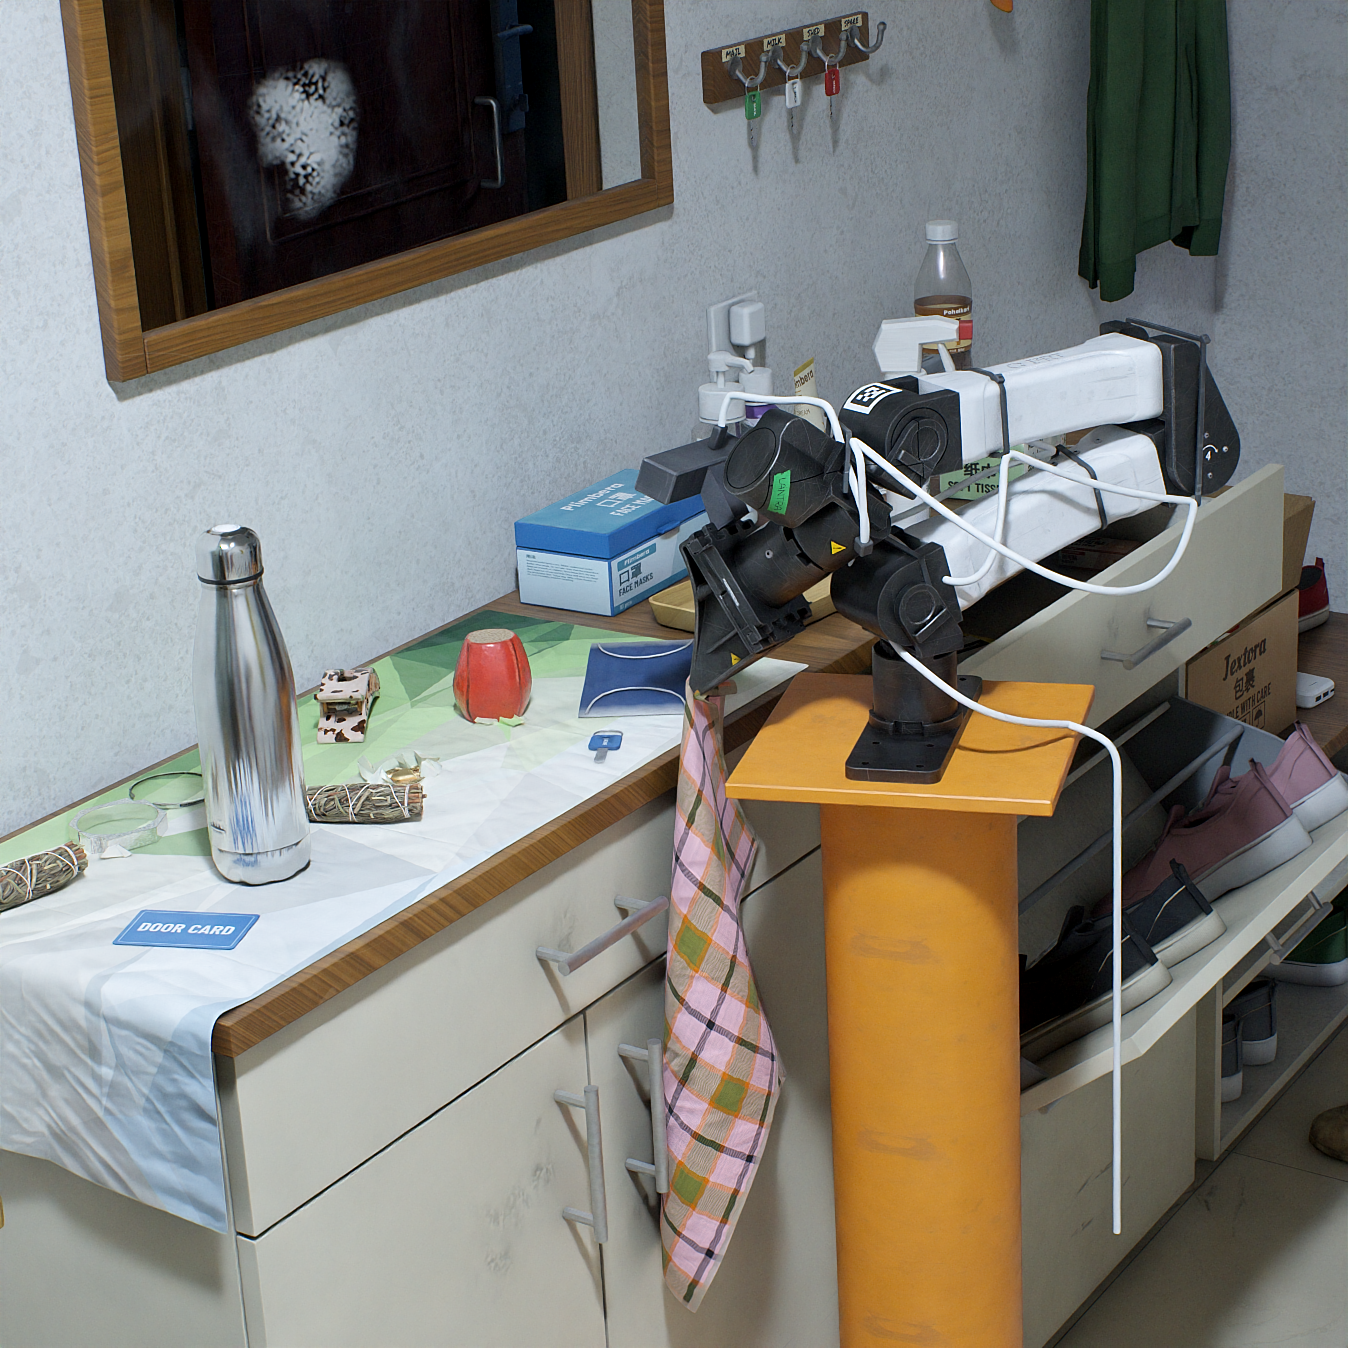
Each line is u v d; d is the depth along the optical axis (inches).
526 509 101.07
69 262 80.79
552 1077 82.13
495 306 97.78
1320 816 110.54
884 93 117.87
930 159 121.99
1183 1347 117.07
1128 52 128.56
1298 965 143.00
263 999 70.32
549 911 80.73
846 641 93.29
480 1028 78.73
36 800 82.86
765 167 111.00
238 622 74.28
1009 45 126.49
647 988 85.77
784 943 92.45
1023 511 81.27
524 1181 81.72
